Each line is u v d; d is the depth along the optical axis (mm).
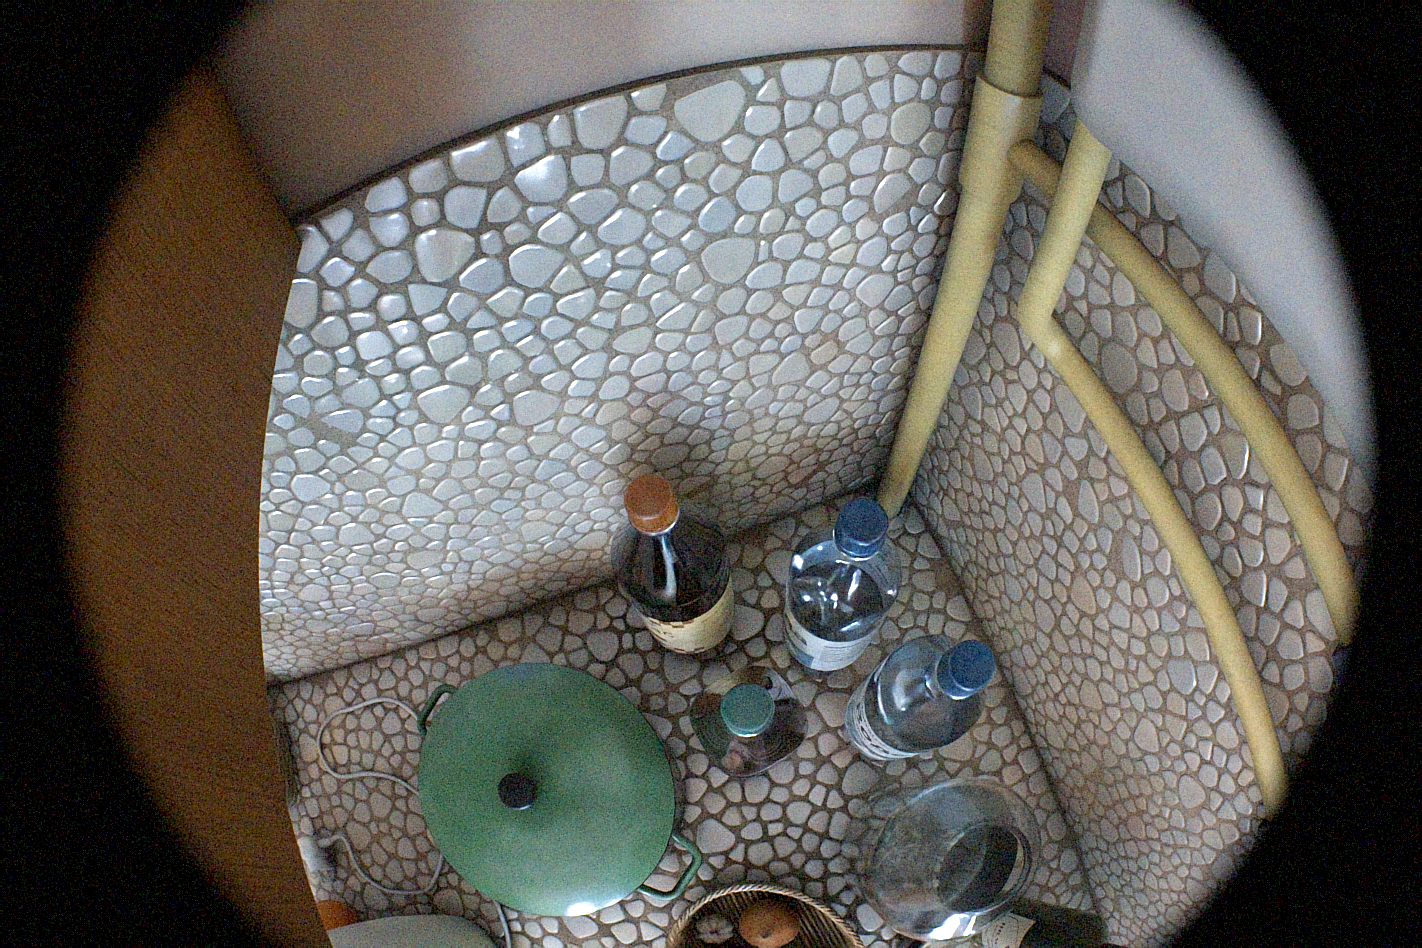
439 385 370
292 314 273
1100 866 438
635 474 542
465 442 424
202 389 141
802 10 248
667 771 480
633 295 373
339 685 651
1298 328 76
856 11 254
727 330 430
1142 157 104
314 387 321
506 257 313
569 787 455
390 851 540
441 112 234
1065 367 325
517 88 240
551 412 434
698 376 463
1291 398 187
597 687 519
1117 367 325
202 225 145
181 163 125
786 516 737
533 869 420
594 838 435
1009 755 566
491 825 438
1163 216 237
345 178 237
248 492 159
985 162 301
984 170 306
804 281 416
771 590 691
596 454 498
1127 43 86
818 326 463
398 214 260
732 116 286
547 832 434
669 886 528
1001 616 591
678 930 441
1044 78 271
